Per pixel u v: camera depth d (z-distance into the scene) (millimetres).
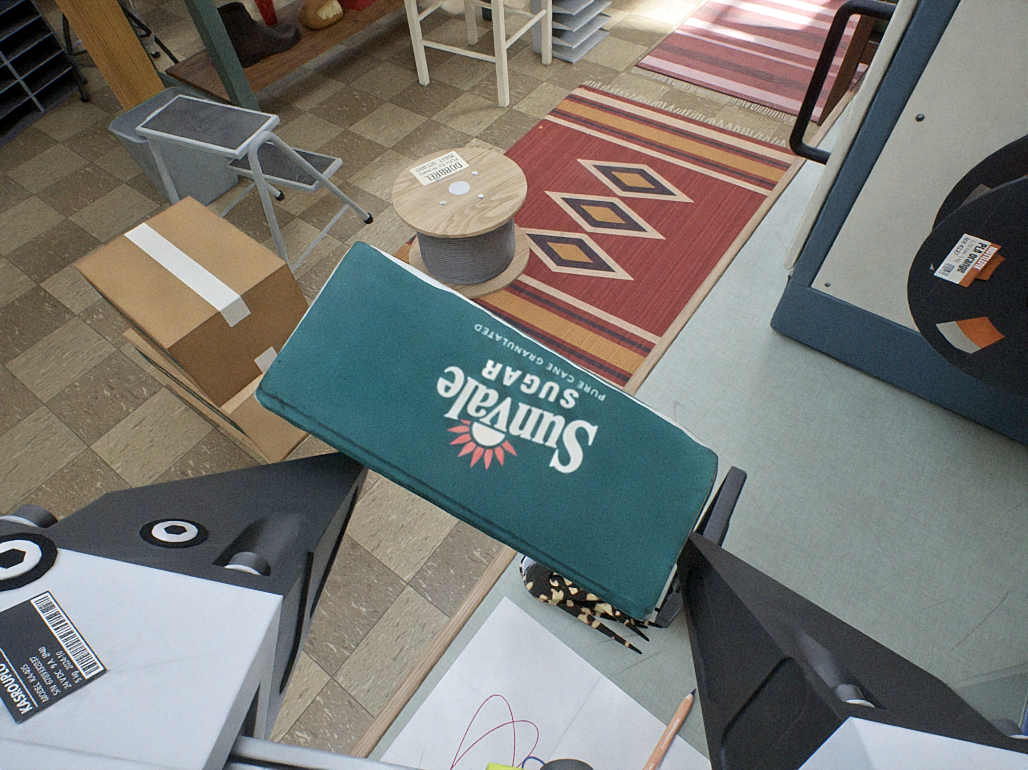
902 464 587
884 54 435
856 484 577
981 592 516
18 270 1922
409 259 1844
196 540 81
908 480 577
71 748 53
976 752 81
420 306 119
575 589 509
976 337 459
